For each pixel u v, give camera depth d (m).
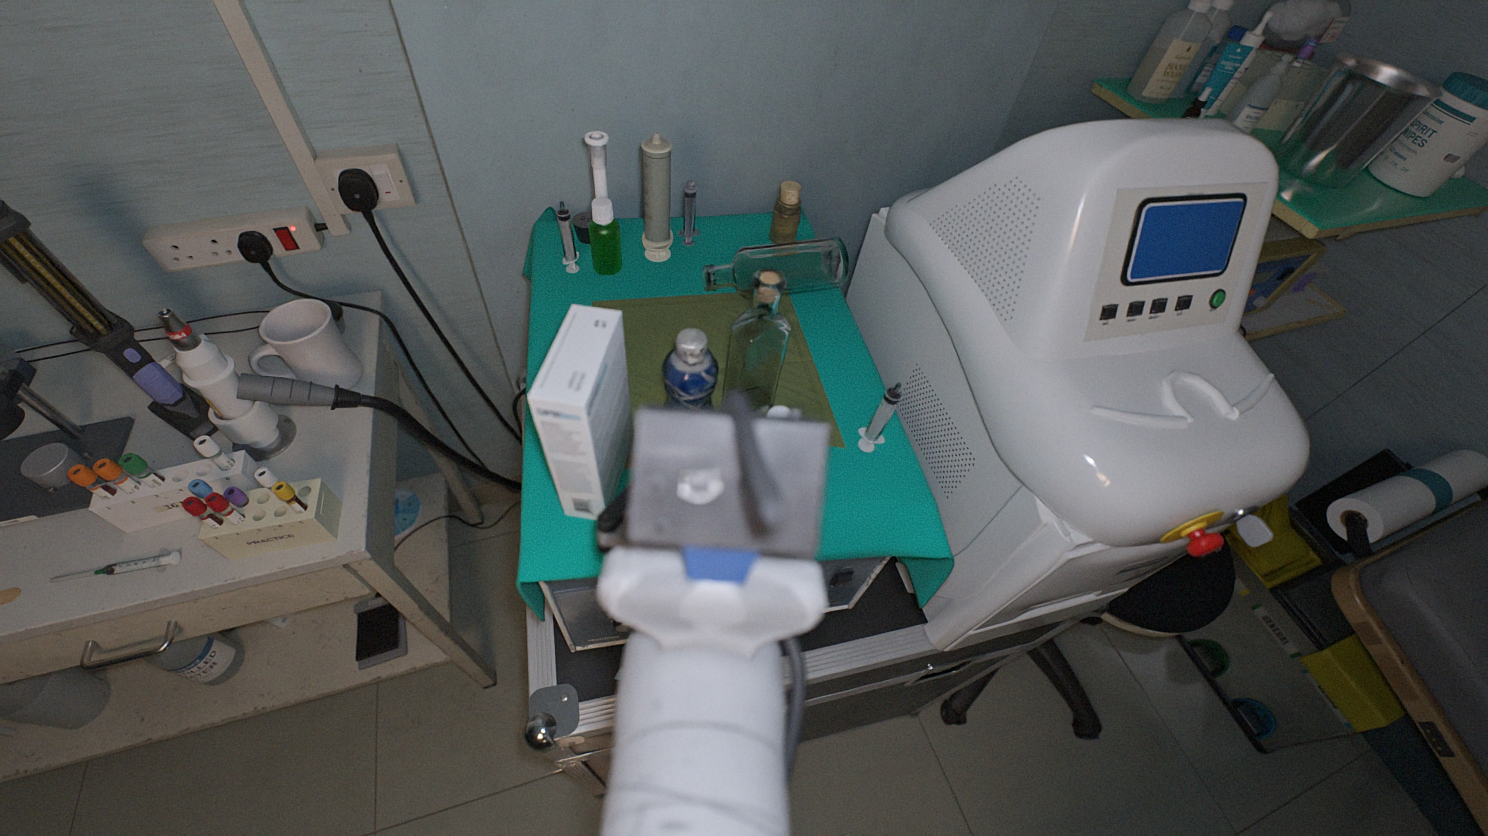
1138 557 0.504
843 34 0.757
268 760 1.198
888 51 0.795
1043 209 0.447
